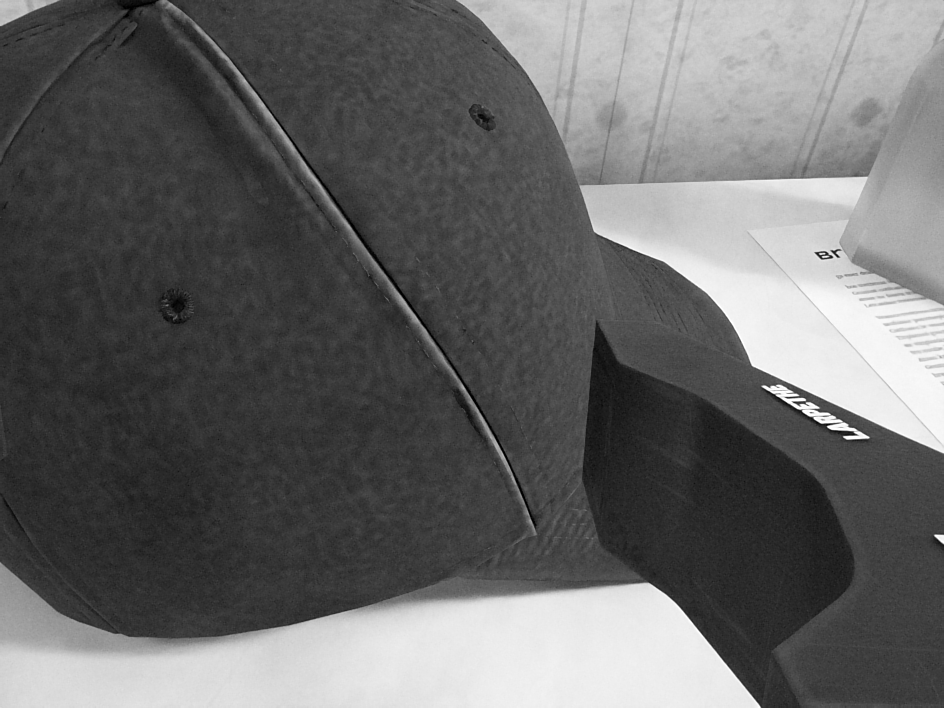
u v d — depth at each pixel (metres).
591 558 0.203
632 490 0.098
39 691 0.187
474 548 0.182
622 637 0.206
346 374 0.149
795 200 0.378
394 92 0.157
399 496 0.164
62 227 0.145
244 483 0.155
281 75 0.153
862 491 0.066
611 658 0.201
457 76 0.166
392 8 0.175
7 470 0.153
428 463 0.162
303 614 0.181
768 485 0.075
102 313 0.144
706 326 0.262
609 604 0.213
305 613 0.181
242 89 0.150
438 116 0.158
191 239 0.144
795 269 0.334
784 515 0.073
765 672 0.077
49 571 0.170
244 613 0.177
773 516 0.075
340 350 0.148
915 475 0.069
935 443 0.264
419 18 0.175
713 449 0.084
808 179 0.394
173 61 0.157
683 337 0.108
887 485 0.067
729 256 0.339
